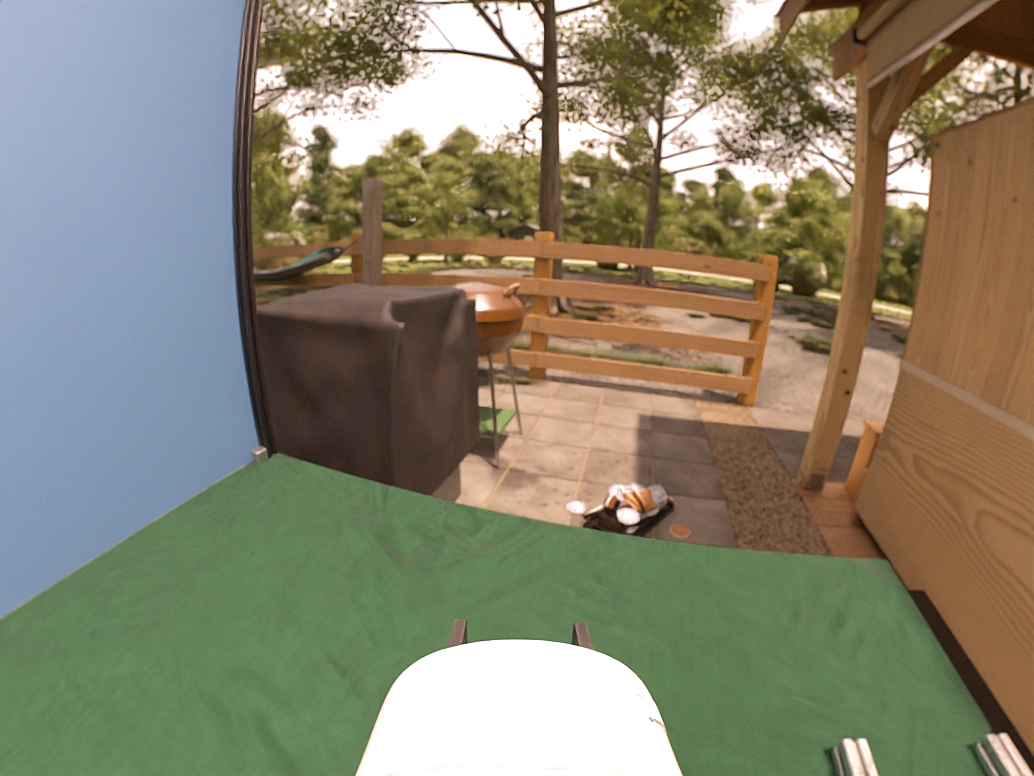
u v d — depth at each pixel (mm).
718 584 361
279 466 537
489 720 67
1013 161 760
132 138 289
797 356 5529
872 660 243
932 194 1211
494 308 2115
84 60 215
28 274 224
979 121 874
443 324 1317
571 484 2207
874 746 175
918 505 1232
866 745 165
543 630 317
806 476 2082
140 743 160
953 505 1028
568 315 7500
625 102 10299
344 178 49475
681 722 227
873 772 148
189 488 433
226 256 454
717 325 7616
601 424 2992
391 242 3856
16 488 225
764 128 11753
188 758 163
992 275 913
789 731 204
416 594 348
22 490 230
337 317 1018
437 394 1289
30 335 234
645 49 7335
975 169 938
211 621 274
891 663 235
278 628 286
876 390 4074
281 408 1160
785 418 3162
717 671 266
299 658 262
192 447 437
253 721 202
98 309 299
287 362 1097
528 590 363
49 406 257
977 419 972
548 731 64
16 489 225
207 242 420
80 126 234
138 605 265
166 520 385
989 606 752
